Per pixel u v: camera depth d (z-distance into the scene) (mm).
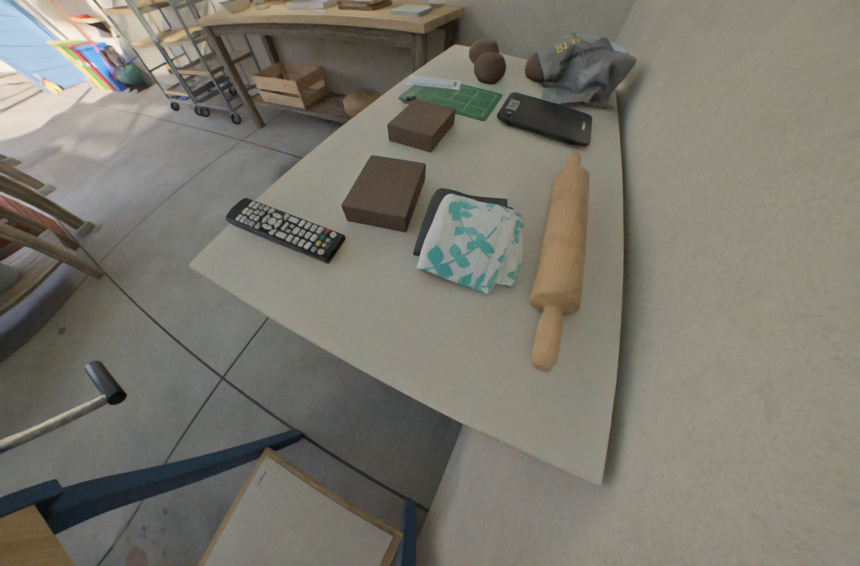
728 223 192
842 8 148
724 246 190
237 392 922
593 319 274
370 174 339
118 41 2167
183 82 1708
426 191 372
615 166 427
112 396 289
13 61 2576
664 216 294
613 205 372
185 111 2115
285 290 284
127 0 1174
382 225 327
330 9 1000
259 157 1676
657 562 128
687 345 196
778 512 90
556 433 217
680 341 205
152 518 672
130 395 879
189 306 1096
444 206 307
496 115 500
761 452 106
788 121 150
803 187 130
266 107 2071
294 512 548
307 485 580
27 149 1956
